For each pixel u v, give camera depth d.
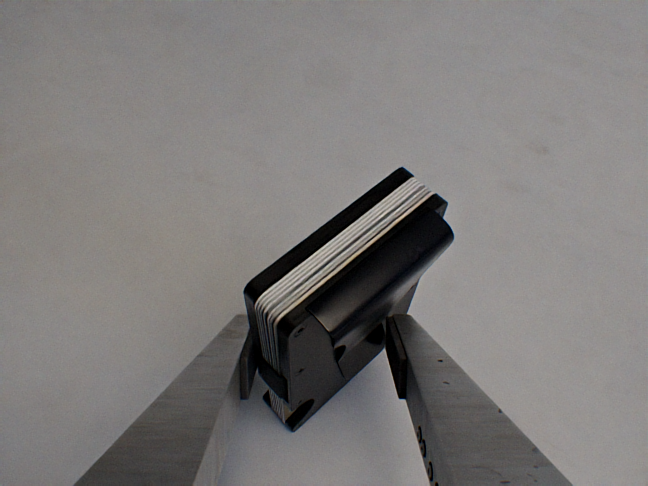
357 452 0.189
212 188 0.245
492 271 0.230
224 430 0.121
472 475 0.095
